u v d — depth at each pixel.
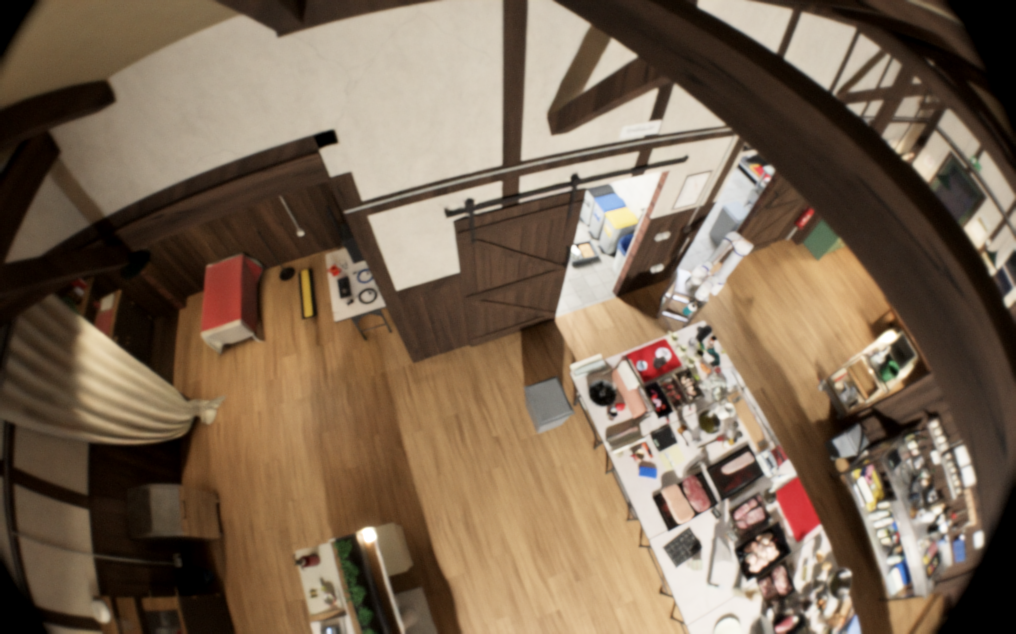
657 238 3.916
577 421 4.019
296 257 5.237
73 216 1.511
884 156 0.625
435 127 2.093
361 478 3.726
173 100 1.387
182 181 1.733
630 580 3.157
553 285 3.957
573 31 1.838
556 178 2.759
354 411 4.108
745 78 0.867
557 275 3.785
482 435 3.962
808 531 2.607
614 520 3.471
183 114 1.465
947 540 1.969
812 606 2.201
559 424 3.909
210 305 4.290
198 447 3.834
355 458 3.835
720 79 0.950
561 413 3.552
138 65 1.168
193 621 2.299
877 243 0.664
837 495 3.358
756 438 3.105
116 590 1.945
